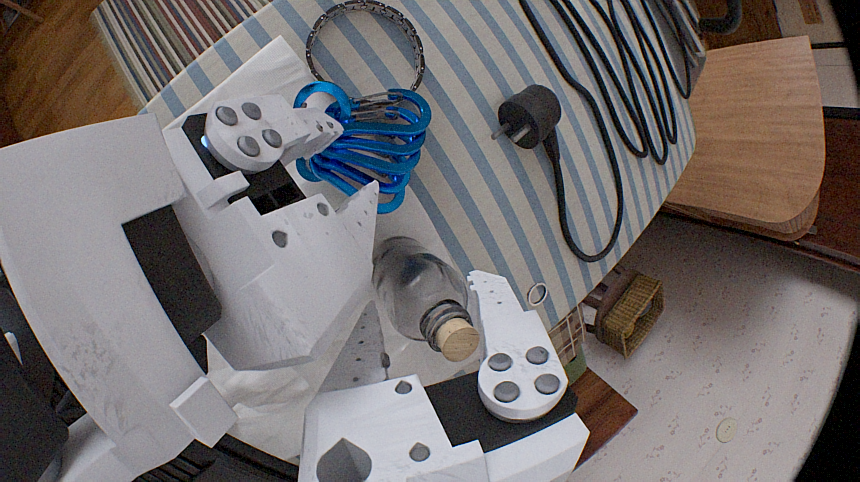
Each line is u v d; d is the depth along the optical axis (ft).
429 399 0.214
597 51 0.586
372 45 0.580
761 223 0.834
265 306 0.190
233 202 0.210
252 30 0.564
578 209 0.652
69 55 3.052
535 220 0.649
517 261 0.662
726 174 0.859
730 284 1.460
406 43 0.581
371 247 0.350
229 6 3.116
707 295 1.741
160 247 0.166
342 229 0.286
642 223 0.675
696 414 0.982
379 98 0.597
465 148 0.618
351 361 0.303
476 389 0.208
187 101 0.580
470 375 0.225
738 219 1.211
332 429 0.194
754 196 0.609
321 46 0.576
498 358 0.201
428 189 0.627
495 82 0.599
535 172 0.632
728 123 0.801
